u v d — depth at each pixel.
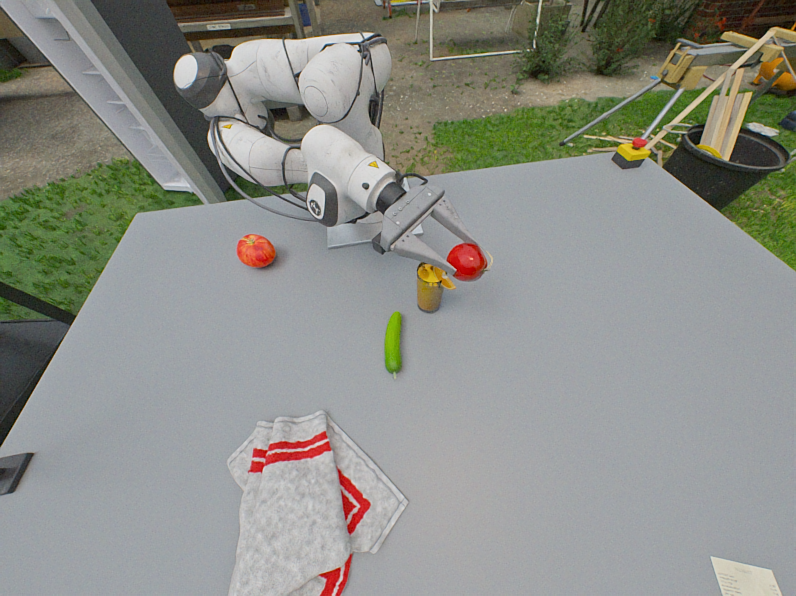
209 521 0.423
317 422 0.486
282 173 0.605
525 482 0.443
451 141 2.496
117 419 0.510
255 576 0.351
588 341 0.580
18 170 2.391
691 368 0.543
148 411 0.517
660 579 0.378
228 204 0.869
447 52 3.976
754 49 1.636
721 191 1.657
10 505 0.439
